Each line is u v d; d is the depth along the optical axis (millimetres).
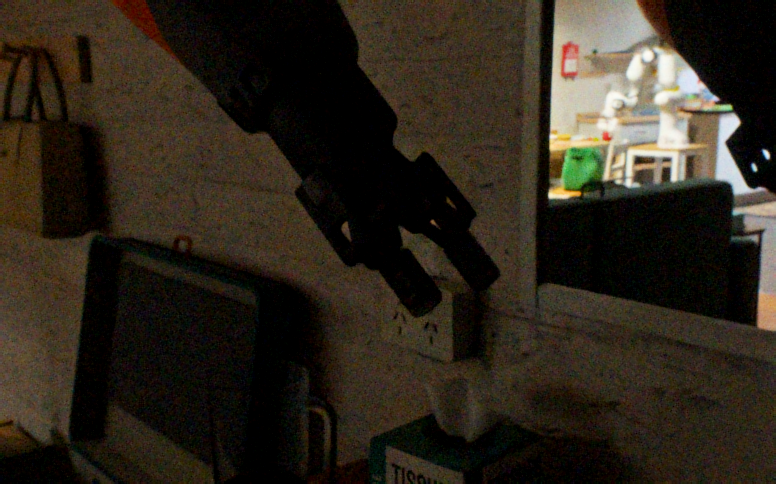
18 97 1957
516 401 913
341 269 1122
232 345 1279
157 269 1488
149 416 1464
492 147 893
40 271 2010
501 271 902
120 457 1528
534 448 828
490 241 909
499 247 900
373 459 839
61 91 1695
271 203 1227
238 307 1271
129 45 1506
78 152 1651
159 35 616
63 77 1695
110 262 1594
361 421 1127
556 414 872
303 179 597
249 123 612
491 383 935
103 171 1664
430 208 609
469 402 835
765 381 705
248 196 1272
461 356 932
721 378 733
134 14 623
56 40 1694
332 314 1147
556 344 859
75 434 1597
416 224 617
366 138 590
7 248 2160
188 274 1406
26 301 2110
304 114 574
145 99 1487
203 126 1352
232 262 1333
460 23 904
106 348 1612
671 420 772
